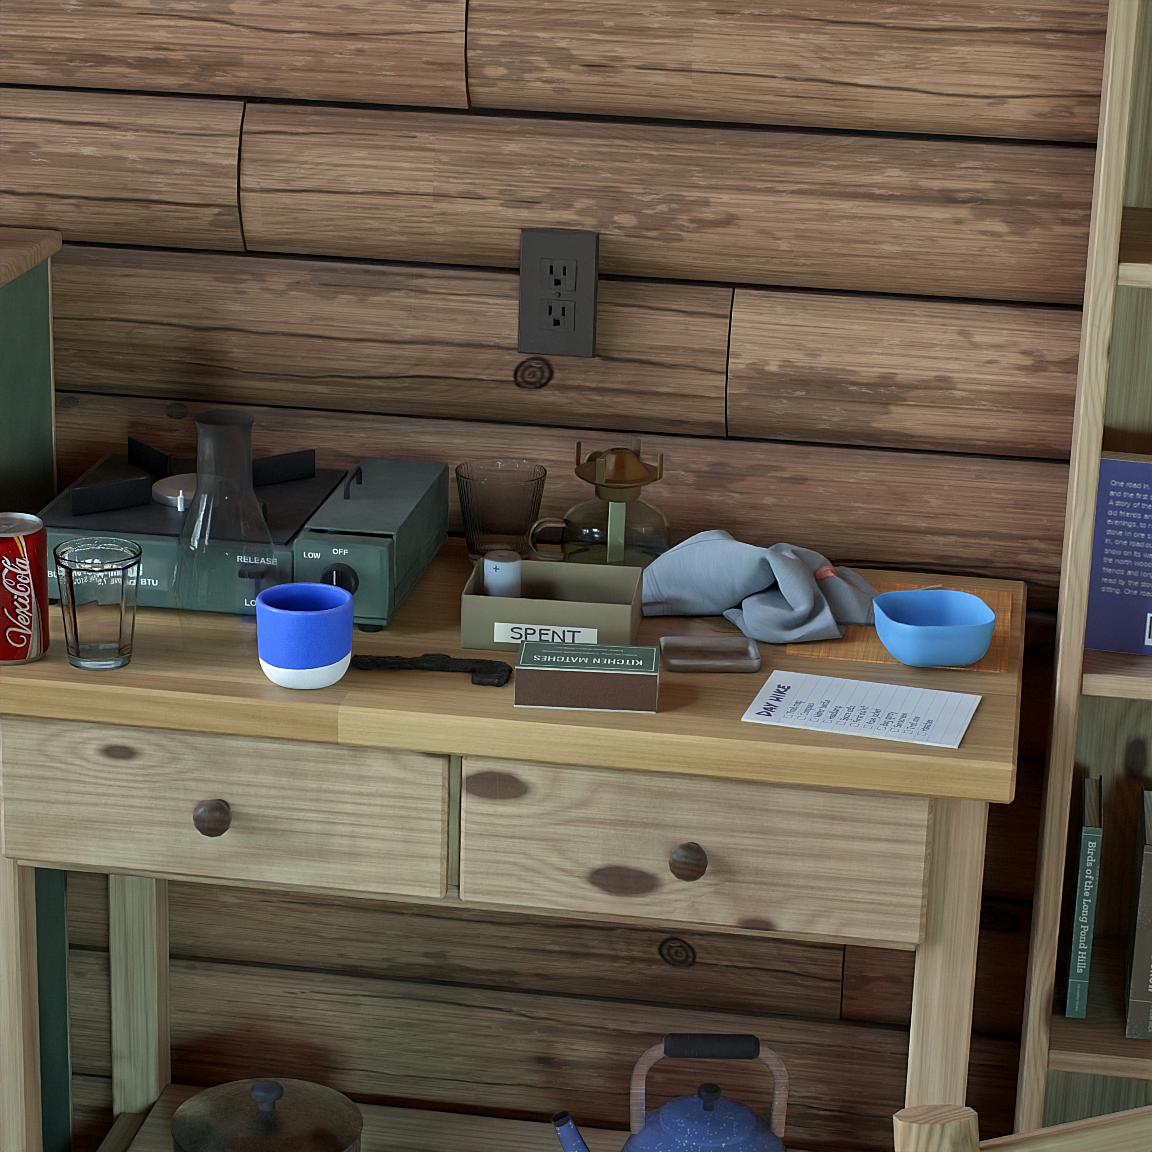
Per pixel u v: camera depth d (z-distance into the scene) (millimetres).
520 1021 3104
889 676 2582
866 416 2849
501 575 2656
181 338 2924
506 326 2872
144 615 2675
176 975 3160
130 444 2857
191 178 2875
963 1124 1261
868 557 2889
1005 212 2757
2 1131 2683
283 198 2870
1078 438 2508
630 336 2854
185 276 2918
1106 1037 2714
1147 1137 1313
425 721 2462
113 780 2534
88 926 3156
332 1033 3133
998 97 2734
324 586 2543
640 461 2788
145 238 2923
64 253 2942
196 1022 3157
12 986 2636
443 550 2883
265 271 2910
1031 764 2946
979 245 2769
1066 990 2784
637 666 2481
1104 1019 2748
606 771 2461
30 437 2885
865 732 2446
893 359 2824
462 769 2484
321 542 2622
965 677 2585
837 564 2900
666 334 2850
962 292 2812
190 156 2870
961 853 2454
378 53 2812
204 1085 3205
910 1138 1264
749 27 2750
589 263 2813
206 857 2543
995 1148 1281
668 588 2734
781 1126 2841
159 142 2874
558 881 2497
